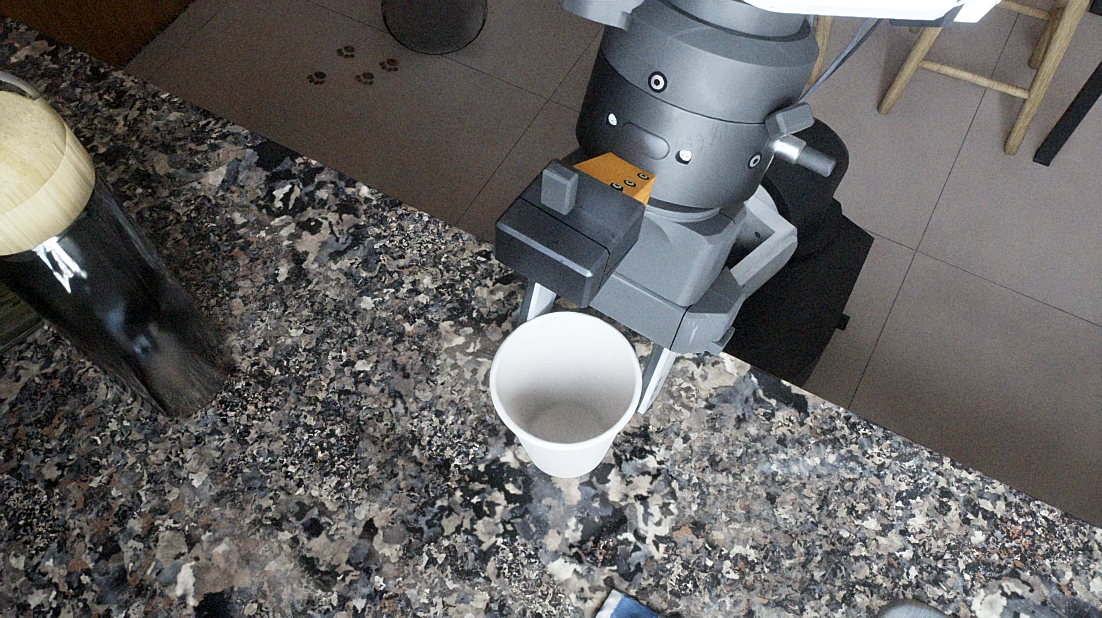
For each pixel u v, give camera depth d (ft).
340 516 1.687
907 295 5.256
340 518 1.685
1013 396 4.924
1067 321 5.149
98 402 1.814
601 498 1.694
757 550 1.639
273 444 1.761
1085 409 4.877
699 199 1.203
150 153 2.137
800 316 4.567
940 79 6.094
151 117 2.193
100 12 5.931
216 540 1.668
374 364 1.844
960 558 1.625
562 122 5.970
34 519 1.695
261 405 1.804
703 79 1.091
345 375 1.833
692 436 1.752
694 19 1.081
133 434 1.778
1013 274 5.313
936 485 1.694
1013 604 1.583
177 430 1.780
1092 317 5.159
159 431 1.780
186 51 6.368
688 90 1.104
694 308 1.340
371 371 1.837
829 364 5.043
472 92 6.119
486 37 6.379
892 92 5.780
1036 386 4.951
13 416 1.802
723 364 1.829
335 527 1.676
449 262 1.966
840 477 1.705
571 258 1.020
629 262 1.343
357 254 1.981
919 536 1.646
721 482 1.705
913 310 5.205
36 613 1.609
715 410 1.779
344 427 1.776
